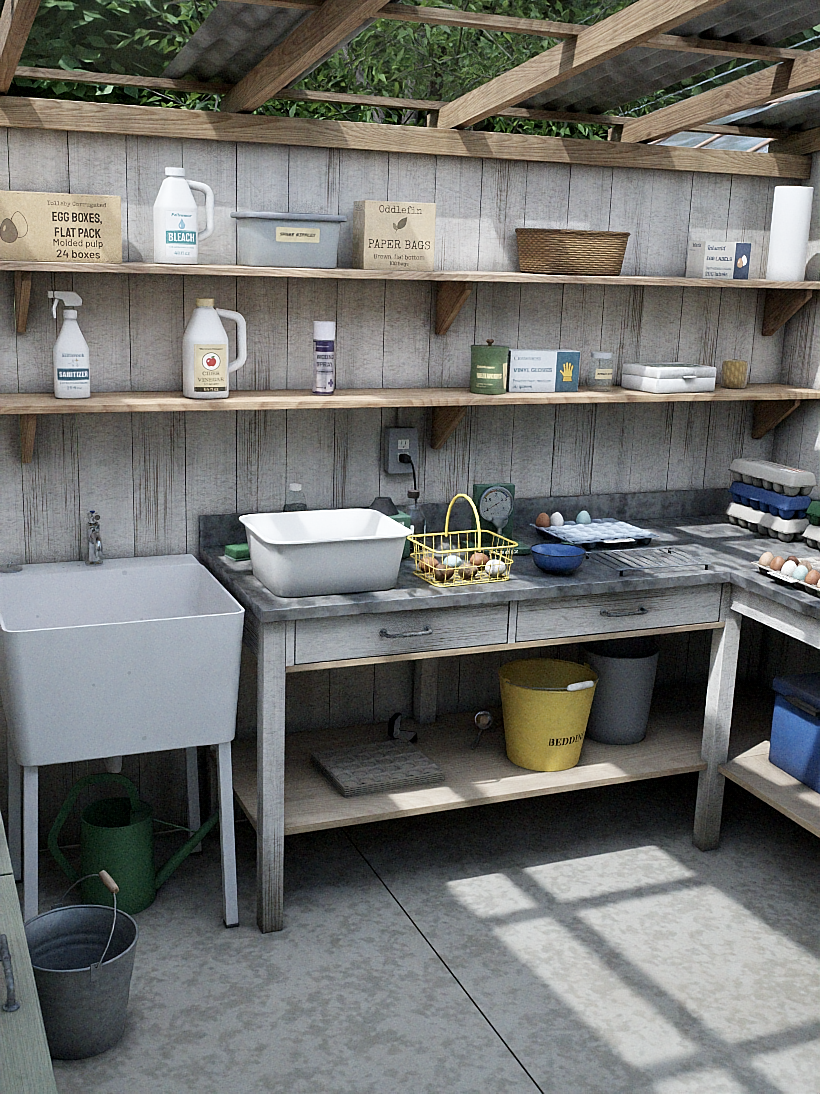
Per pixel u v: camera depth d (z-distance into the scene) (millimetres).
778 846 3737
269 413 3498
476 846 3670
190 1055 2690
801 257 3794
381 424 3641
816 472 4020
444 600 3105
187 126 3186
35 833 2931
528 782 3457
